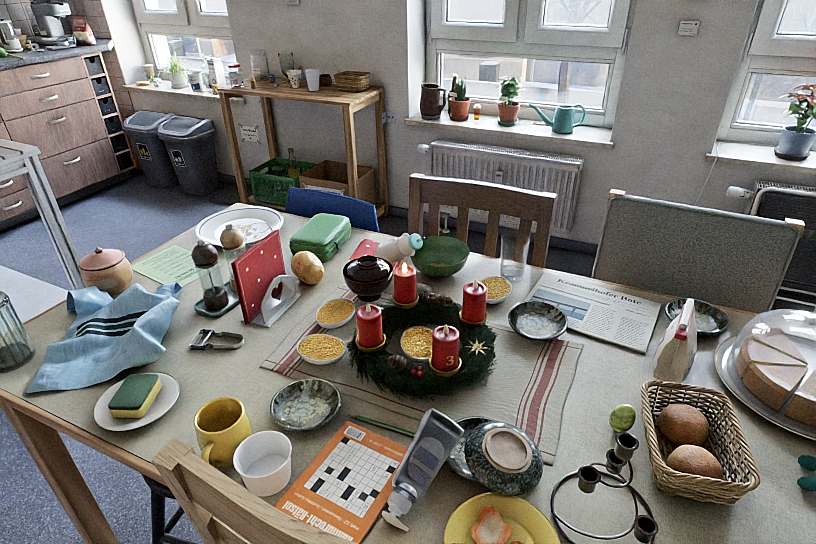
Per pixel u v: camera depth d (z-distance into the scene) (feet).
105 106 11.731
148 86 12.423
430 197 4.838
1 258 9.686
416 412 3.123
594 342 3.654
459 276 4.413
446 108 10.118
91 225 10.795
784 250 3.928
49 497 5.408
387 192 10.707
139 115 11.896
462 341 3.456
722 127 8.260
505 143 9.161
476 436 2.744
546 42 8.701
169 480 2.117
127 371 3.484
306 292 4.248
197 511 2.217
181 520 5.164
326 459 2.829
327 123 10.591
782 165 7.432
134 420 3.068
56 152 10.947
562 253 9.485
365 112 10.081
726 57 7.180
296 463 2.837
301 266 4.237
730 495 2.488
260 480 2.575
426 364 3.224
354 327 3.836
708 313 3.843
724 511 2.555
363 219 5.341
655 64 7.587
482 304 3.418
